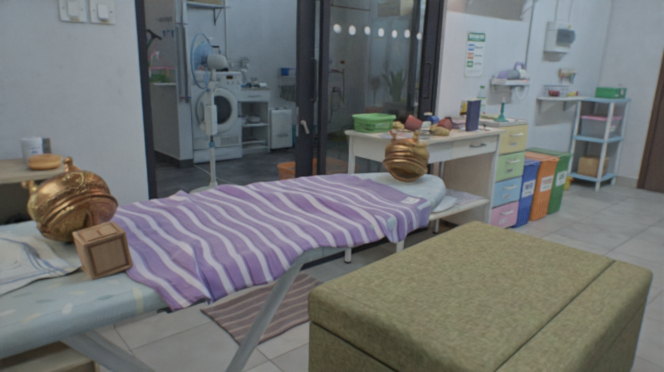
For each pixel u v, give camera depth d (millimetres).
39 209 627
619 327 1480
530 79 3686
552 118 4367
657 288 2581
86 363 1727
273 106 6394
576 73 4499
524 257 1776
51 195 627
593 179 4590
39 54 1664
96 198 647
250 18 5901
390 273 1611
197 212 822
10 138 1660
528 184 3423
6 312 502
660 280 2680
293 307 2250
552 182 3734
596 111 4937
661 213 3941
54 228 630
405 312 1362
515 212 3324
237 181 4530
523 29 3717
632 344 1750
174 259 634
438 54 3138
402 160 1061
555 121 4420
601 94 4499
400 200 952
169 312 2181
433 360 1206
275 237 734
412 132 2600
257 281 647
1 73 1605
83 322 515
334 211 849
